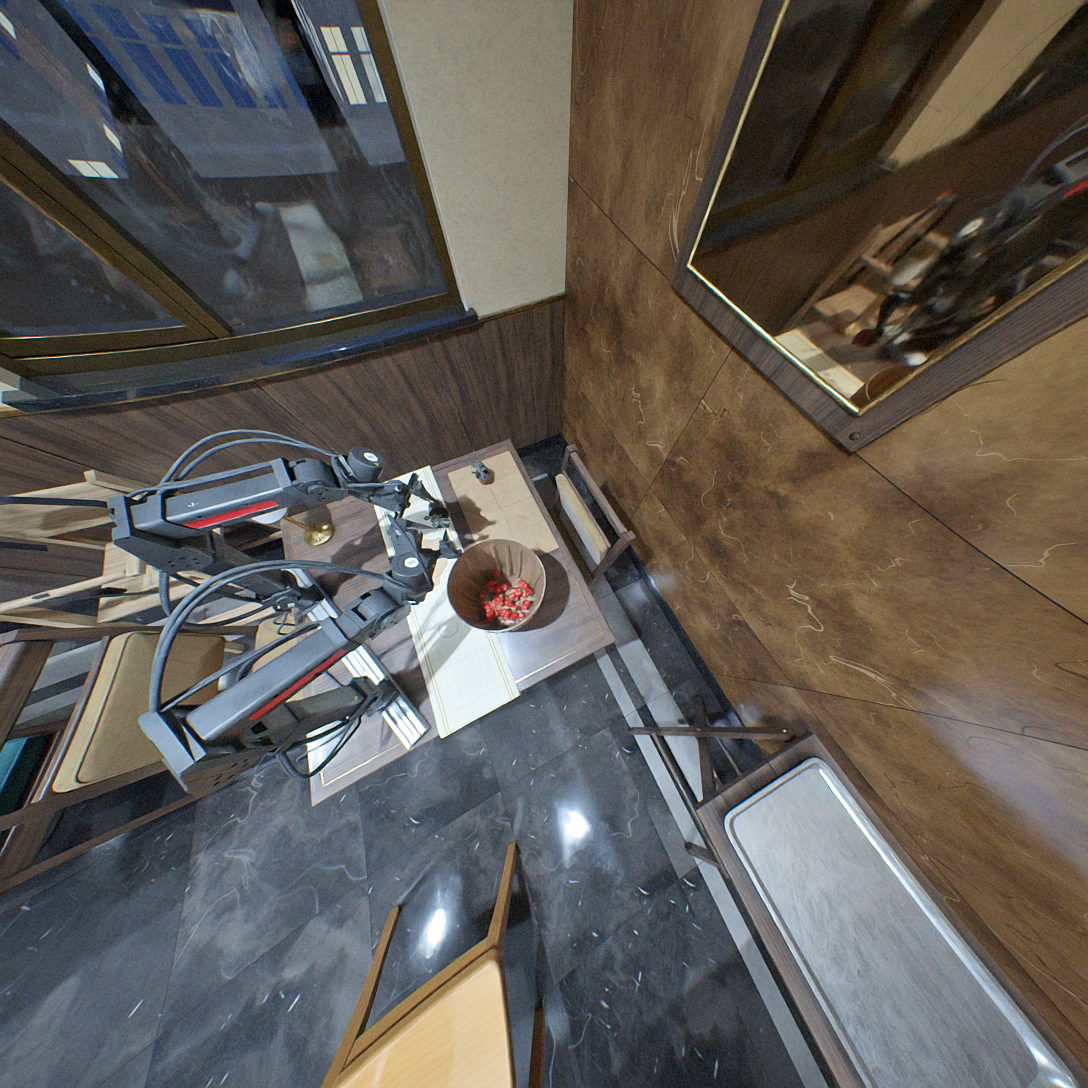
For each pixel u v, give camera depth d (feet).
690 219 2.060
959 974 2.138
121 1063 3.652
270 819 4.222
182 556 1.672
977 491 1.466
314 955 3.790
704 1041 3.590
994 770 1.940
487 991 2.647
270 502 1.715
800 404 1.865
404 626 2.822
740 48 1.683
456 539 3.172
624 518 5.239
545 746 4.508
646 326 2.868
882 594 1.970
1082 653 1.465
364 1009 2.964
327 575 3.014
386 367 3.773
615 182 2.599
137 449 3.539
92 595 3.241
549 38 2.524
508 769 4.398
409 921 3.853
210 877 4.050
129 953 3.884
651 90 2.118
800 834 2.319
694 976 3.725
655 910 3.889
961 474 1.481
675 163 2.105
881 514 1.791
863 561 1.980
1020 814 1.958
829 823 2.348
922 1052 2.032
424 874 3.992
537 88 2.647
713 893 3.955
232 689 1.287
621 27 2.195
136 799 4.356
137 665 2.695
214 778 1.273
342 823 4.186
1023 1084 2.033
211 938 3.877
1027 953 2.389
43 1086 3.654
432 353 3.865
